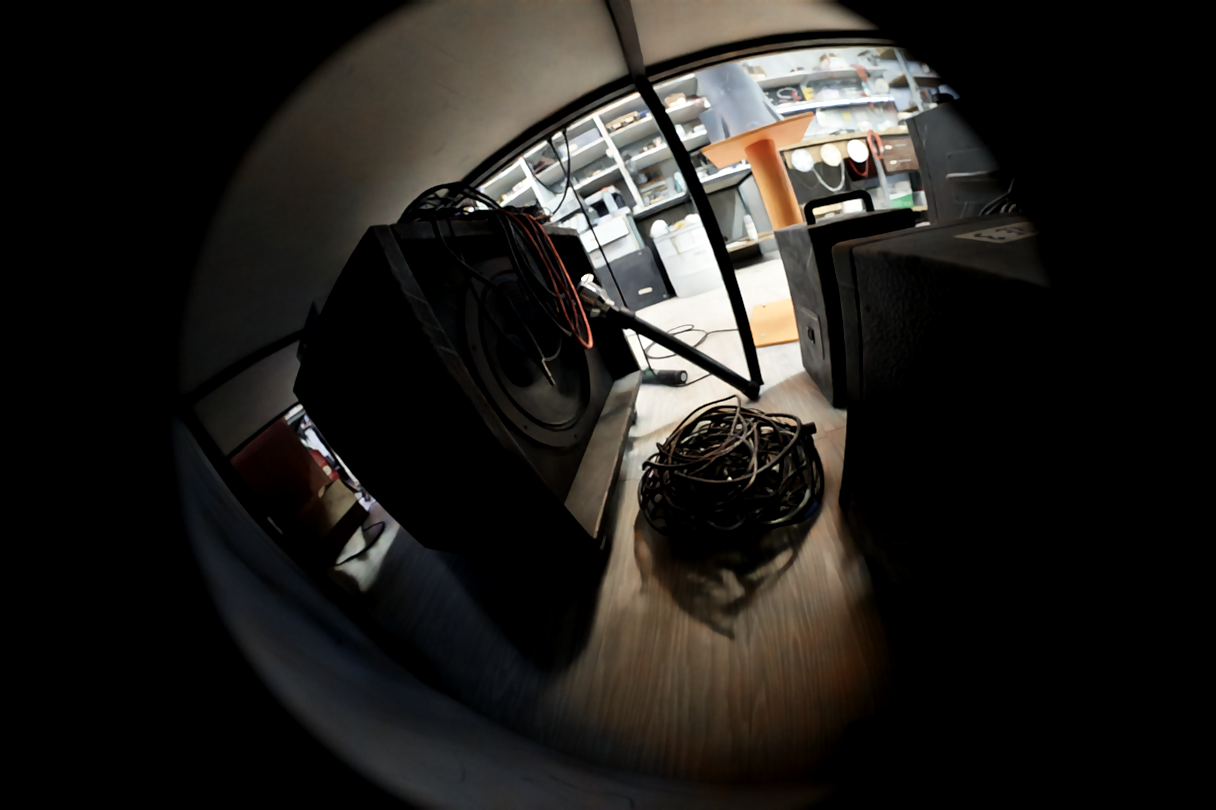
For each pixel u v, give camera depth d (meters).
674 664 0.241
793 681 0.170
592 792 0.084
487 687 0.265
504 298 0.261
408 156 0.298
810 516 0.313
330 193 0.240
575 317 0.396
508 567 0.480
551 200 2.150
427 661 0.317
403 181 0.354
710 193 2.175
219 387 0.306
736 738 0.143
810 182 1.888
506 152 0.449
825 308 0.371
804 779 0.078
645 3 0.148
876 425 0.181
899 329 0.122
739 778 0.104
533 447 0.386
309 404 0.298
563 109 0.387
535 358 0.287
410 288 0.177
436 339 0.196
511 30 0.149
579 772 0.119
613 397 0.661
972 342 0.066
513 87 0.267
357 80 0.104
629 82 0.340
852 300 0.168
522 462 0.255
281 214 0.186
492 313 0.406
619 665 0.261
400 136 0.241
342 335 0.204
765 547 0.323
